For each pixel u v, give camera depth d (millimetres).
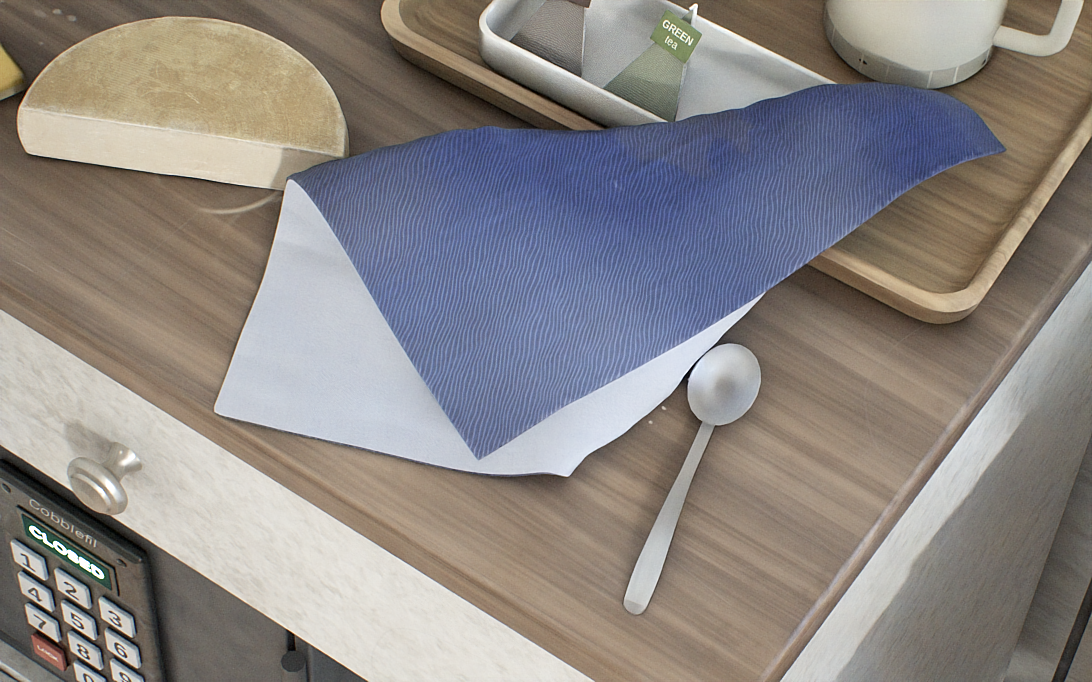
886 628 1239
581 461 1077
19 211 1136
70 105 1133
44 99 1134
